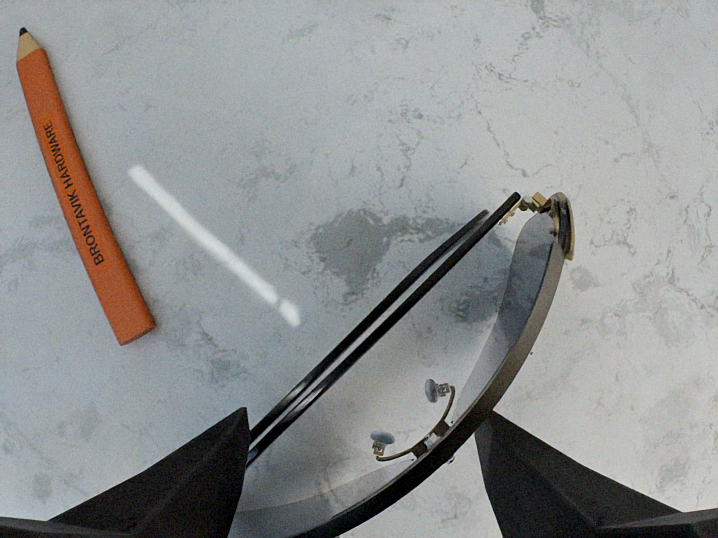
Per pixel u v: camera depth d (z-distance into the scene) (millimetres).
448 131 174
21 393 148
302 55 174
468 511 155
